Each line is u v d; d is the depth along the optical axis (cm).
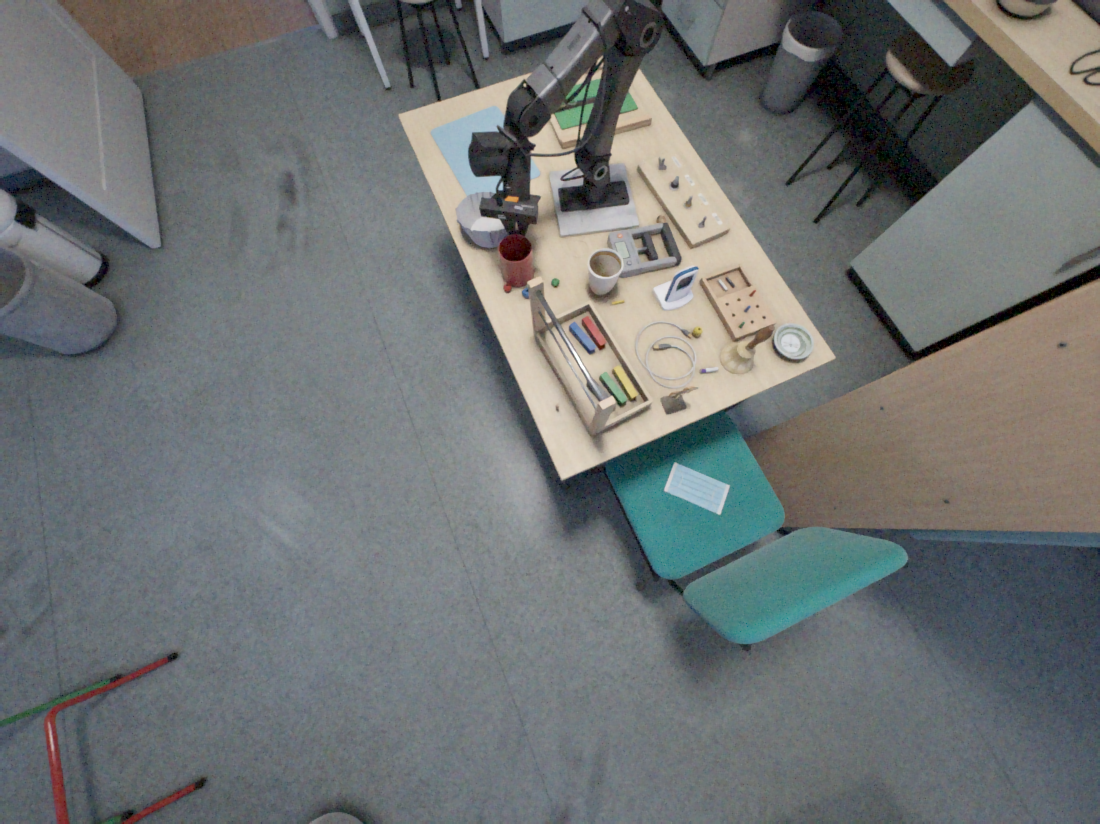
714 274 98.8
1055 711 140.6
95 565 151.3
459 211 99.2
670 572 109.5
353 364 173.6
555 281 98.2
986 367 65.8
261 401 168.9
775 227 193.8
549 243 103.4
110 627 145.7
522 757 136.0
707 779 134.7
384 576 150.9
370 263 187.0
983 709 140.6
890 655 145.0
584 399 91.4
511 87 117.6
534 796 133.1
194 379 171.3
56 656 143.1
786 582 80.5
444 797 132.9
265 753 135.8
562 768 135.3
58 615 146.7
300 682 141.5
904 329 167.2
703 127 210.2
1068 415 58.6
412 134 112.7
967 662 144.5
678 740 137.6
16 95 145.1
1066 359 56.3
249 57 221.4
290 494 158.7
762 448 137.3
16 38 153.0
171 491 158.8
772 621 72.2
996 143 119.5
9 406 167.6
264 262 186.8
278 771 134.5
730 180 201.2
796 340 95.6
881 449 91.7
